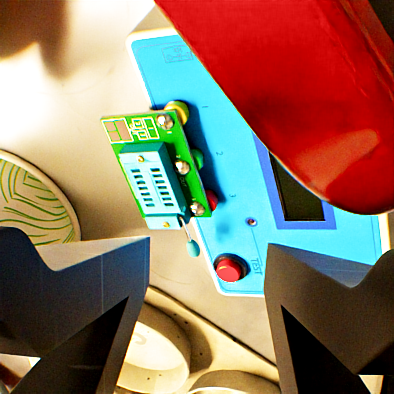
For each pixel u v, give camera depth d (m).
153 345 0.365
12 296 0.062
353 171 0.054
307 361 0.105
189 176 0.221
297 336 0.109
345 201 0.059
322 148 0.052
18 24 0.230
